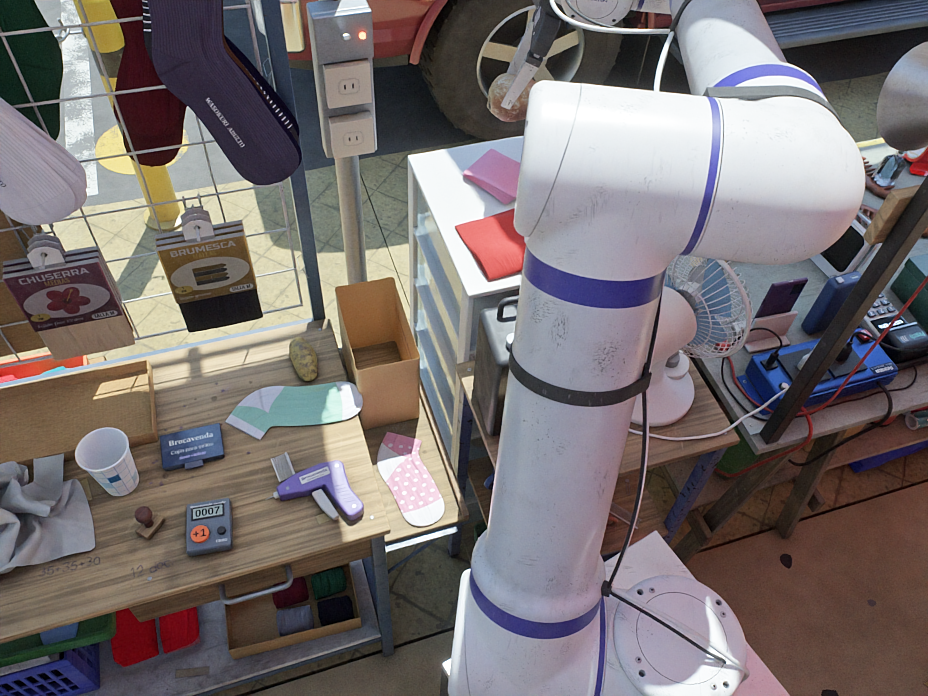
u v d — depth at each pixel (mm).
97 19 2125
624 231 644
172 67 986
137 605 1268
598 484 790
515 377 761
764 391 1428
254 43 1081
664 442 1332
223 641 1718
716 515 1836
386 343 1689
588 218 643
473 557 919
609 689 911
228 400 1439
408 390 1489
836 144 620
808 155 613
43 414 1399
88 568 1235
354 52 1209
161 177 2573
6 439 1365
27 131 1024
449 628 1921
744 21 839
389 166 2970
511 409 784
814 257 1667
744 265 1658
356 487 1342
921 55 987
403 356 1627
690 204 625
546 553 827
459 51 2671
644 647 906
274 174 1157
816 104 664
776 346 1517
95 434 1265
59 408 1408
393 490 1470
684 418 1364
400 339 1621
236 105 1054
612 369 715
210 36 972
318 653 1712
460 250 1381
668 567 1266
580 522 809
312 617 1719
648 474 2205
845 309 1120
